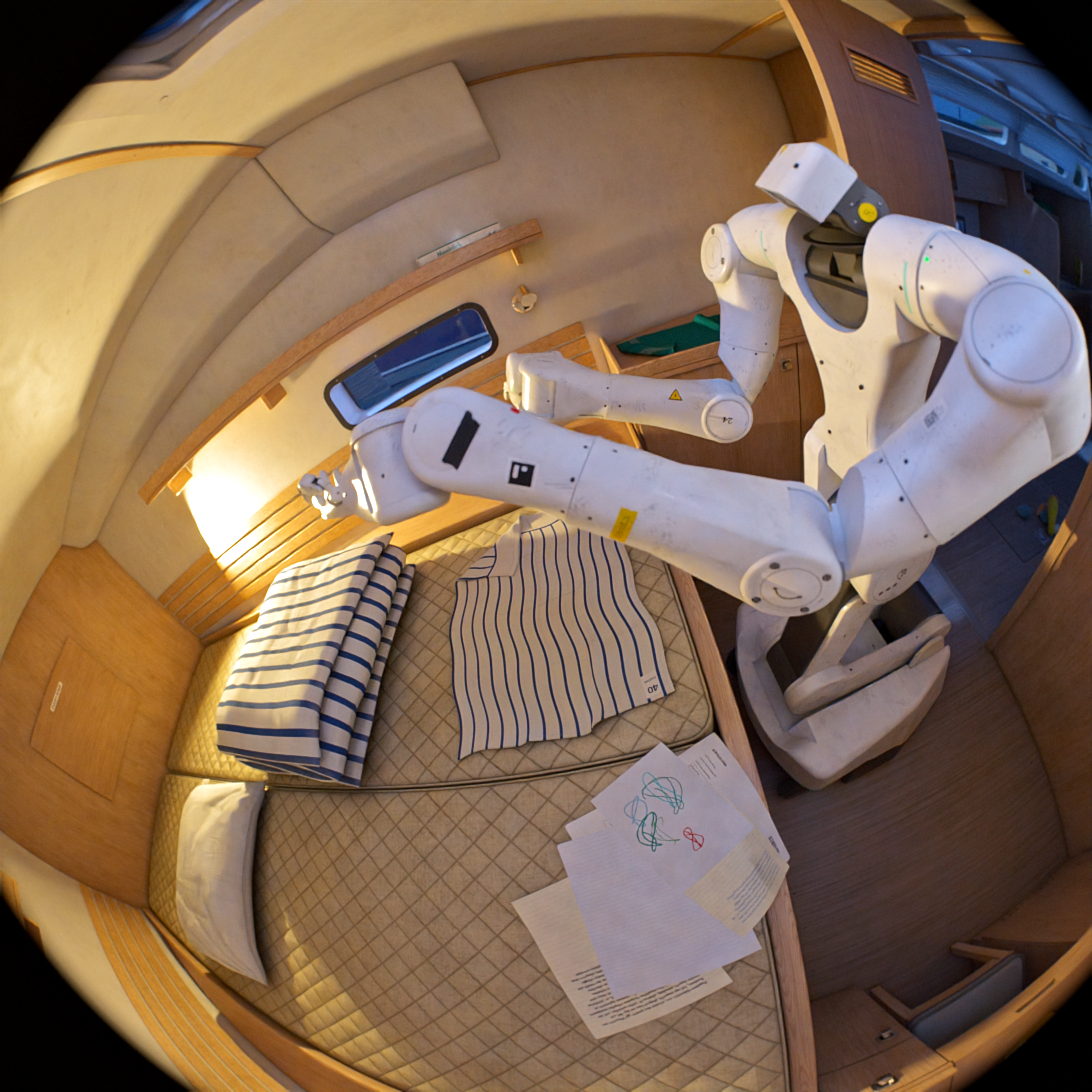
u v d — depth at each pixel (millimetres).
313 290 878
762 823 496
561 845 533
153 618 1126
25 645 451
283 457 1128
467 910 488
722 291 515
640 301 1234
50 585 629
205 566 1194
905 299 225
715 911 399
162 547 1074
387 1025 313
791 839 909
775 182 242
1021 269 114
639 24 427
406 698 834
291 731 620
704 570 333
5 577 330
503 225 958
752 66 680
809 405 1132
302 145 492
